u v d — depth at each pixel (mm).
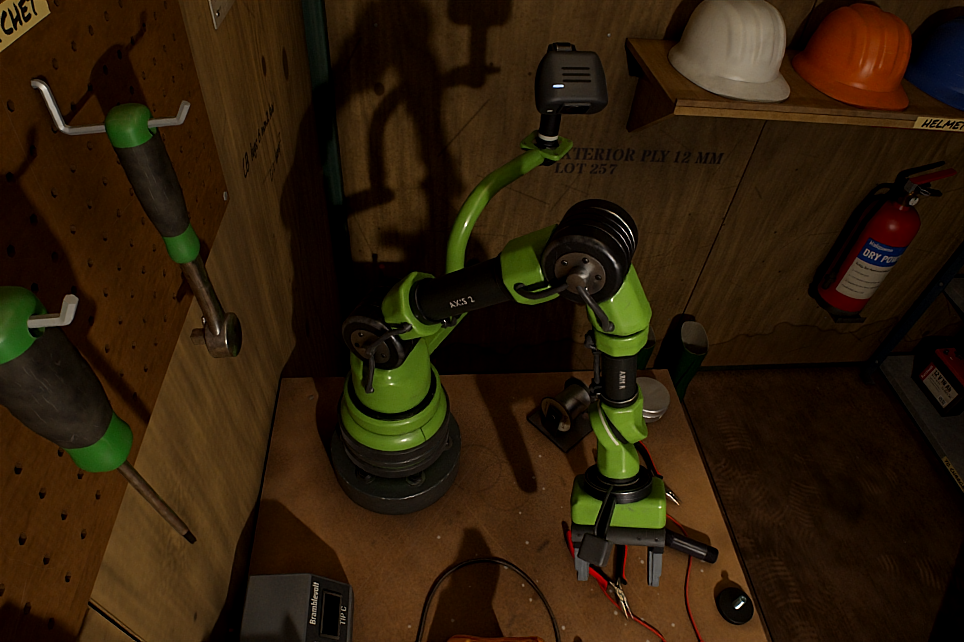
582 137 1420
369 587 703
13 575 268
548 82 694
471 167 1455
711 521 794
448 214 1553
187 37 493
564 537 765
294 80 1042
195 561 549
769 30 1024
